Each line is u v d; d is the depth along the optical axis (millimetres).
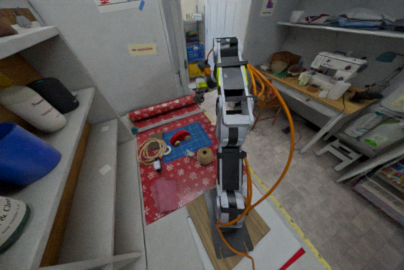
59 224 318
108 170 438
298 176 1427
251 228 439
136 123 879
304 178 1408
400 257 962
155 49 782
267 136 1854
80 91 488
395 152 946
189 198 527
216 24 2171
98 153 493
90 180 417
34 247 171
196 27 2771
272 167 1517
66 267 195
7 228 166
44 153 237
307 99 1329
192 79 3316
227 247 402
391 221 1111
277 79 1561
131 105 960
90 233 319
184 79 1575
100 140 540
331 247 1019
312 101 1319
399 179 981
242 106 310
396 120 1094
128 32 680
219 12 1996
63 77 453
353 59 1108
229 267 378
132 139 776
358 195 1264
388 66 1131
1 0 390
